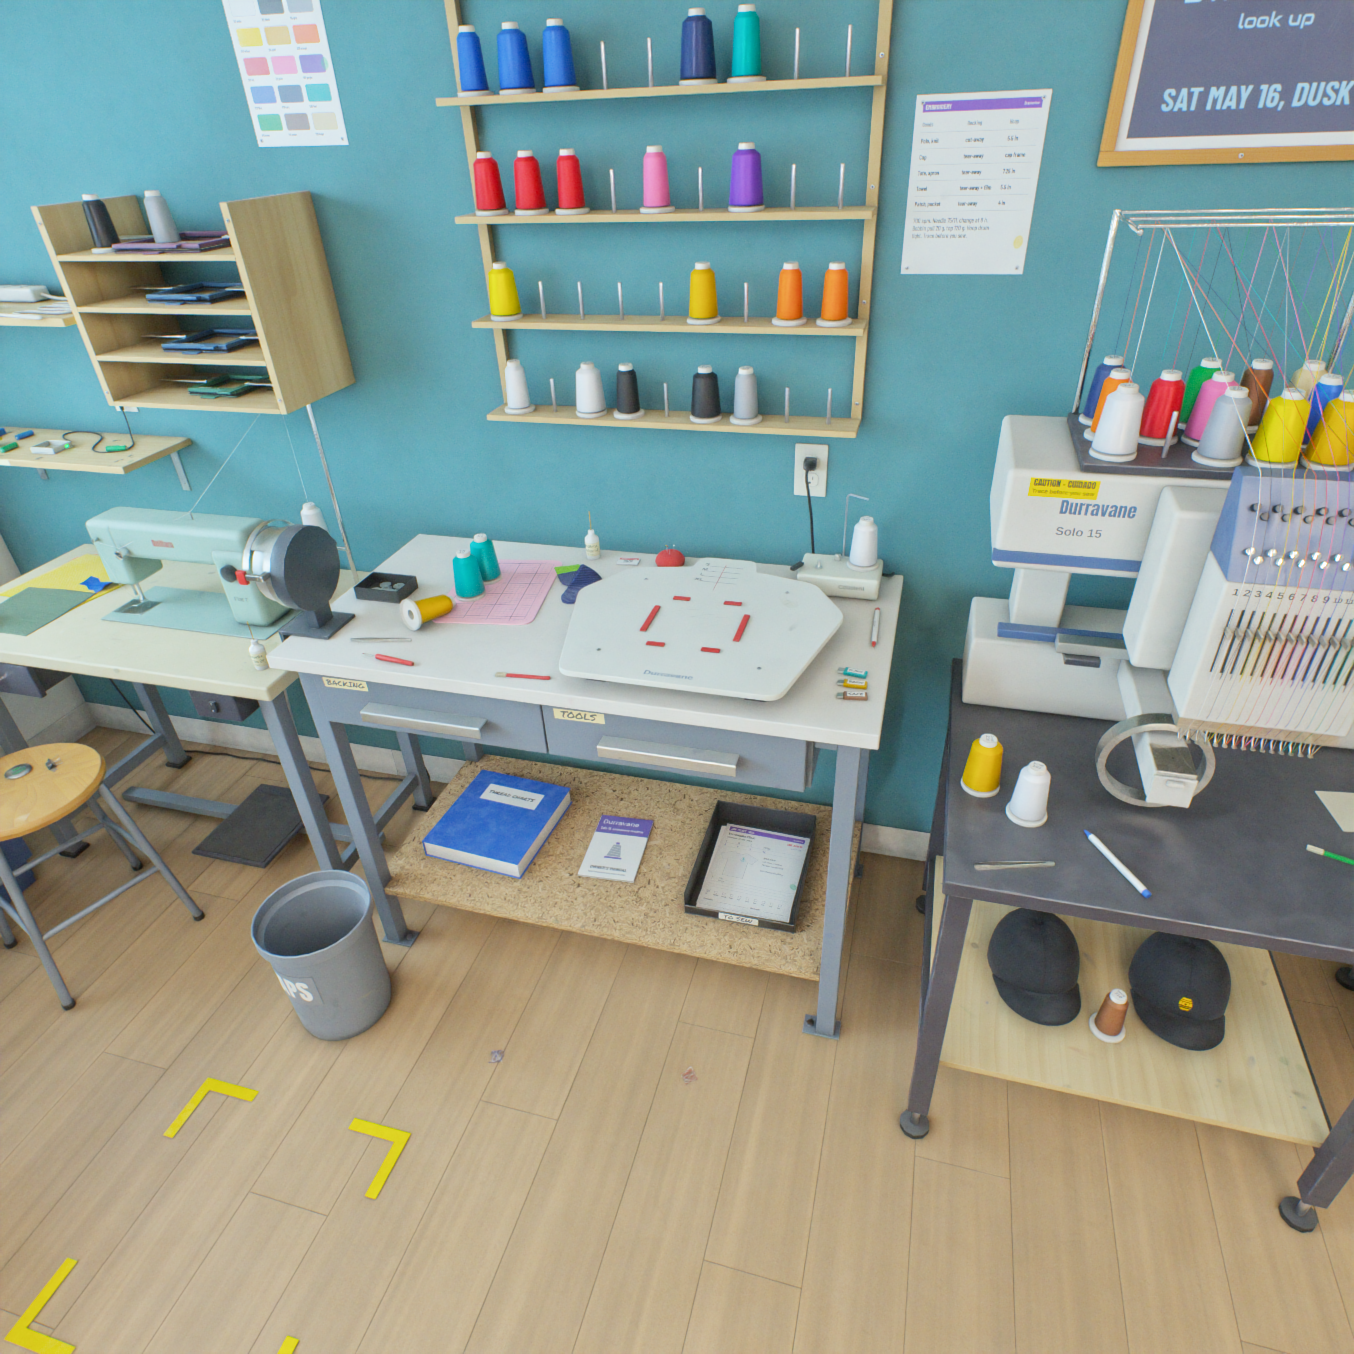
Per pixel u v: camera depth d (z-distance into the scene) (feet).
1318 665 3.845
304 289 6.136
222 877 8.018
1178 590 4.175
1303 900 4.276
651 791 7.797
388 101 5.622
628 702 5.063
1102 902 4.314
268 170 6.077
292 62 5.646
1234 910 4.241
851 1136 5.793
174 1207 5.579
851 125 5.017
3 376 7.720
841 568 6.039
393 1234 5.393
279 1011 6.782
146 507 8.105
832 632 5.336
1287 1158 5.568
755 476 6.327
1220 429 4.144
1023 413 5.605
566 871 7.016
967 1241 5.237
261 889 7.873
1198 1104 5.200
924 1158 5.656
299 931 6.650
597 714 5.247
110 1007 6.873
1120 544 4.470
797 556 6.581
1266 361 4.470
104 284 6.292
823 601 5.651
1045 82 4.677
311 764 9.381
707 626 5.437
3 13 5.985
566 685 5.237
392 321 6.438
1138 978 5.785
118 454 7.206
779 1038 6.420
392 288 6.299
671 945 6.356
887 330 5.556
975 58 4.702
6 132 6.454
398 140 5.735
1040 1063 5.457
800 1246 5.249
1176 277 4.990
